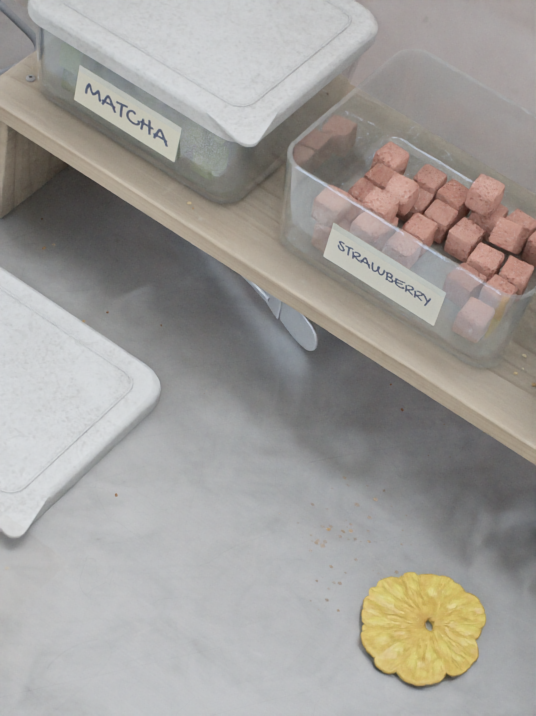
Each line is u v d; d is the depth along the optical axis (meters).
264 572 1.205
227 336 1.326
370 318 1.203
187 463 1.250
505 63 1.370
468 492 1.273
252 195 1.256
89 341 1.284
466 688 1.174
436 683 1.173
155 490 1.231
